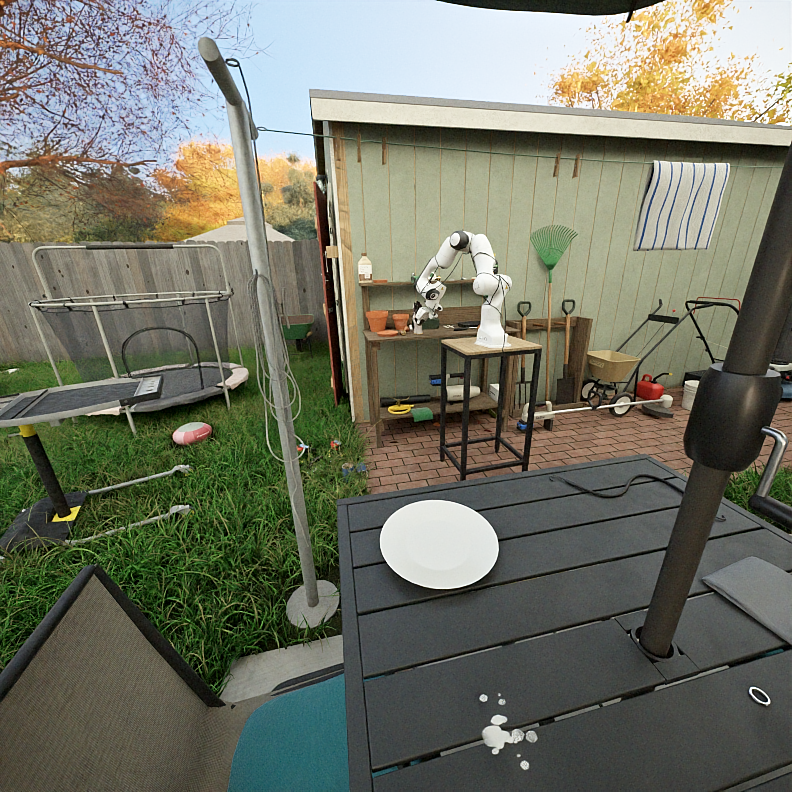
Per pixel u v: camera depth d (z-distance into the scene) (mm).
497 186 2675
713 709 467
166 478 2206
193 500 1988
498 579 670
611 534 775
